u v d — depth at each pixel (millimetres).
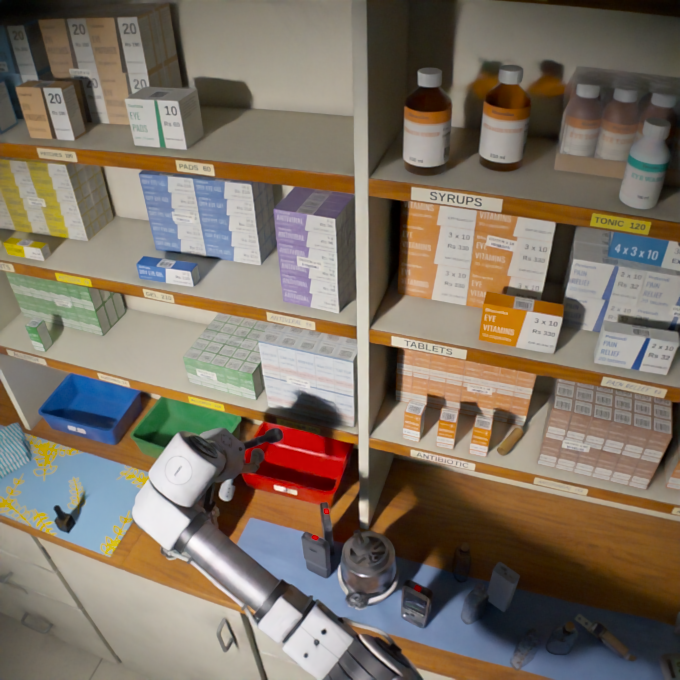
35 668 1894
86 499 1341
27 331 1264
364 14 646
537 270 881
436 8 798
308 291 953
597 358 846
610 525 1240
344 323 941
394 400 1148
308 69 912
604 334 818
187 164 847
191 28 928
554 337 851
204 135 904
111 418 1525
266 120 937
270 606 777
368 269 859
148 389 1213
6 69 960
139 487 1363
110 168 1158
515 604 1124
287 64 918
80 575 1385
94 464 1416
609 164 750
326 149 844
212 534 810
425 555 1215
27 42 916
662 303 836
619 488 974
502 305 851
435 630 1095
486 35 799
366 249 839
